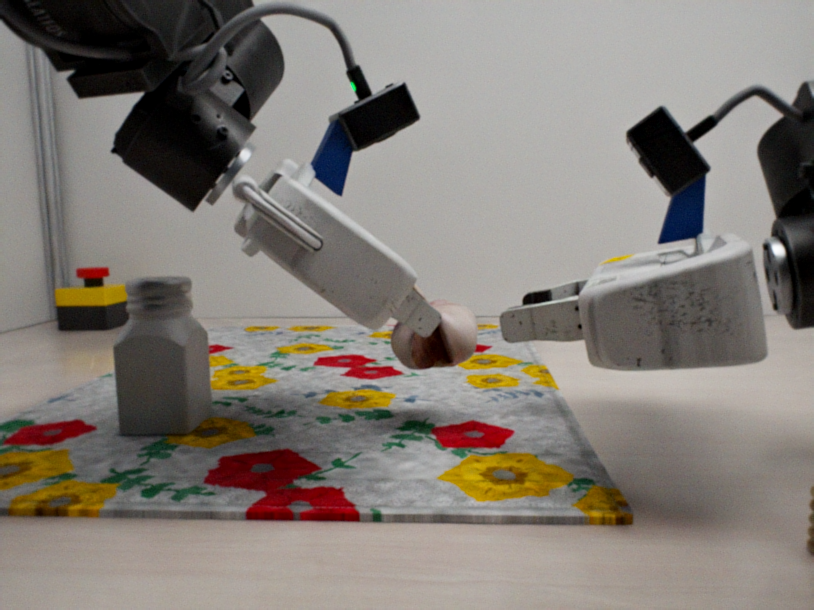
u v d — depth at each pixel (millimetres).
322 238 285
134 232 928
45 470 350
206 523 294
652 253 432
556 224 877
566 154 865
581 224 875
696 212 340
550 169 869
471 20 853
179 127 323
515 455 360
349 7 864
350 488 319
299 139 892
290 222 273
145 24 282
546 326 334
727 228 860
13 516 304
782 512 294
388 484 323
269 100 888
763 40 826
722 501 307
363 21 865
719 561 254
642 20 835
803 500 306
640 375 553
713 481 330
